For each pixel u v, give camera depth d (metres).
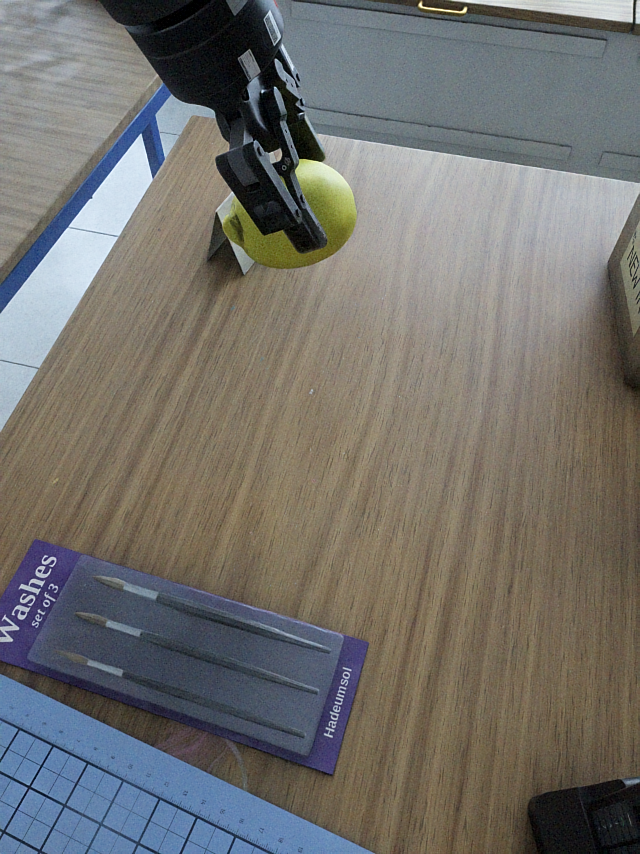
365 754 0.435
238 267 0.667
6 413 1.498
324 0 1.642
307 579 0.497
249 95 0.383
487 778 0.427
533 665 0.464
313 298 0.645
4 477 0.544
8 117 0.802
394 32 1.662
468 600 0.488
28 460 0.552
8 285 0.691
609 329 0.623
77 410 0.578
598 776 0.428
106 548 0.511
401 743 0.438
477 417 0.572
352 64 1.752
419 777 0.428
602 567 0.501
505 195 0.723
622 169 1.800
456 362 0.603
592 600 0.488
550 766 0.431
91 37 0.895
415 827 0.413
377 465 0.548
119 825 0.412
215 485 0.539
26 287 1.701
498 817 0.416
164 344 0.616
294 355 0.608
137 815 0.415
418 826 0.414
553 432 0.564
